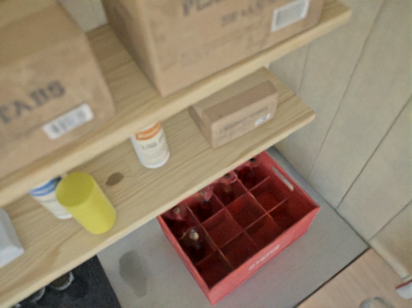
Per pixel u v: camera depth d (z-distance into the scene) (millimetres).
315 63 919
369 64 764
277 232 1090
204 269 1094
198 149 881
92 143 515
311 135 1112
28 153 481
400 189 880
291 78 1049
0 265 739
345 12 655
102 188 834
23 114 432
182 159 867
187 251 1140
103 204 708
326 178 1166
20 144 462
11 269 736
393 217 982
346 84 859
